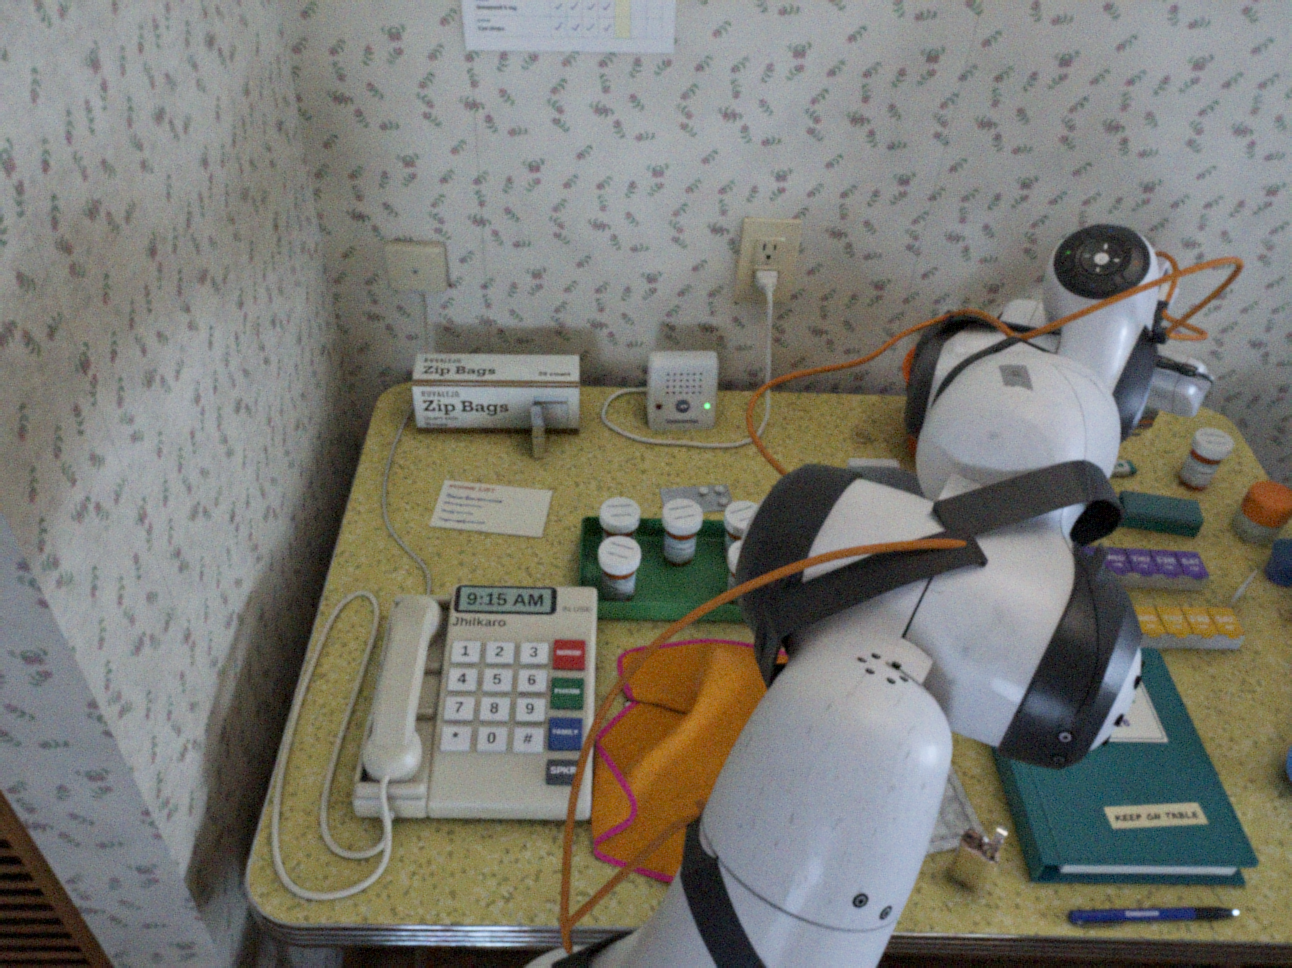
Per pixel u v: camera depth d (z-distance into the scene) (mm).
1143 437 1397
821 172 1250
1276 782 1036
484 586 1082
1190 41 1154
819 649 560
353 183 1257
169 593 877
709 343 1411
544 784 961
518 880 931
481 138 1220
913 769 510
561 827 968
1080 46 1156
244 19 1022
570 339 1405
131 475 801
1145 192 1271
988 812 998
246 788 1086
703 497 1280
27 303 654
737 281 1341
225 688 1015
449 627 1054
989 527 575
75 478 717
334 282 1346
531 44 1148
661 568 1193
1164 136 1225
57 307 689
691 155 1235
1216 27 1145
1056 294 875
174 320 872
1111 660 538
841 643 561
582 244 1311
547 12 1127
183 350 892
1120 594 565
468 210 1280
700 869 548
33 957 1096
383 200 1271
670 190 1264
